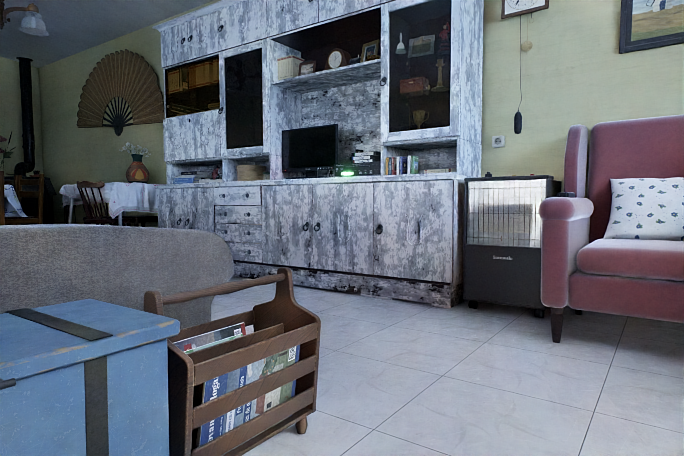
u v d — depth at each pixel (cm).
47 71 619.9
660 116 231.2
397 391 143.5
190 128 387.4
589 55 247.9
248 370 98.7
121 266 103.5
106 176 545.3
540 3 251.2
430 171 269.4
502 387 146.5
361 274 286.3
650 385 148.6
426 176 254.4
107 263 100.9
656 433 118.3
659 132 219.7
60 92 601.6
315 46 348.2
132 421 72.6
